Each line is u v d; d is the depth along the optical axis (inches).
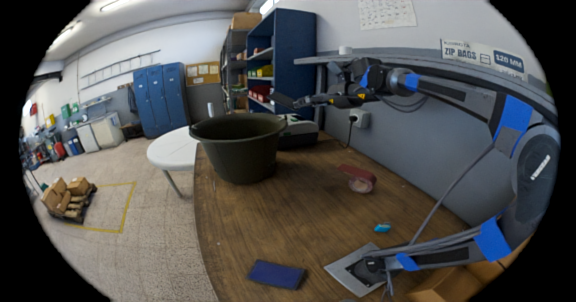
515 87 3.14
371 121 28.84
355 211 17.96
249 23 54.44
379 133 27.76
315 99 14.61
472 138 12.53
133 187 58.28
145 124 105.30
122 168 71.73
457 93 3.92
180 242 37.02
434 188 18.49
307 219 17.15
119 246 25.06
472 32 5.90
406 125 22.18
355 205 18.95
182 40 95.21
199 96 130.85
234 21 51.70
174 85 100.86
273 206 19.15
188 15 80.58
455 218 13.19
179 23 82.30
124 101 100.51
